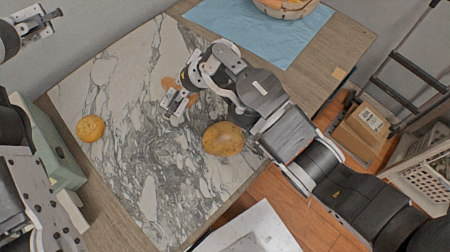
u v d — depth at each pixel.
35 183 0.168
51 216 0.166
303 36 0.685
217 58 0.330
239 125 0.387
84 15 0.569
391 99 1.417
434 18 0.925
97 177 0.490
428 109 1.242
